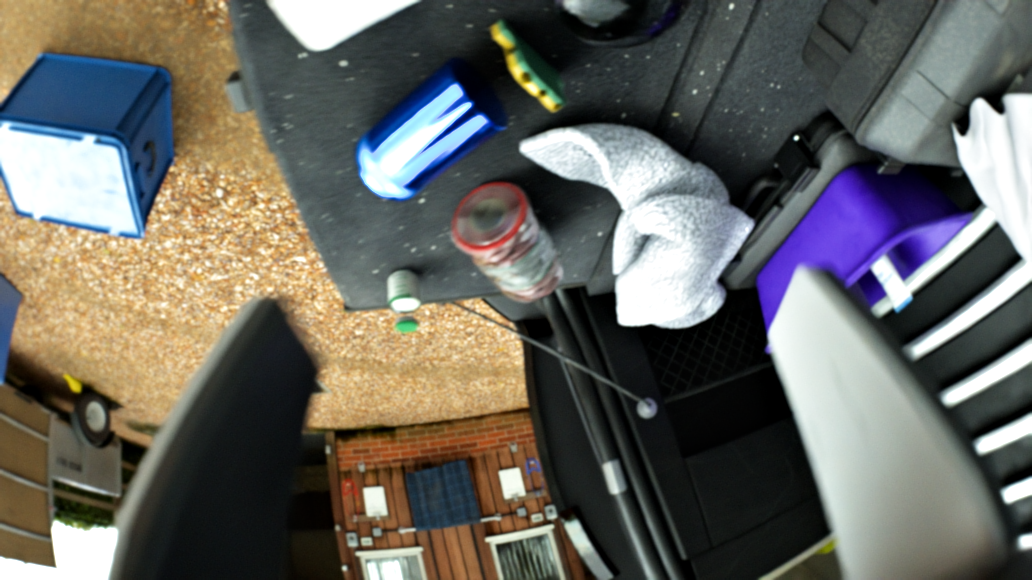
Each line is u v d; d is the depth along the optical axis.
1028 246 0.194
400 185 0.231
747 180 0.409
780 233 0.407
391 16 0.192
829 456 0.056
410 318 0.364
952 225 0.316
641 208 0.318
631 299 0.428
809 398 0.065
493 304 0.701
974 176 0.212
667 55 0.260
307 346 0.068
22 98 0.337
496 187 0.315
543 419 0.655
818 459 0.059
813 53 0.256
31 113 0.363
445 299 0.457
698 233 0.309
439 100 0.202
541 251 0.328
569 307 0.534
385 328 2.244
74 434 1.595
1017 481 0.250
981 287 0.350
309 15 0.103
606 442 0.453
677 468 0.426
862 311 0.057
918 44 0.166
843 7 0.217
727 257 0.402
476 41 0.221
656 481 0.414
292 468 0.055
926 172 0.421
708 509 0.400
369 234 0.334
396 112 0.214
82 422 1.696
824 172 0.337
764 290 0.451
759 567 0.362
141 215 0.757
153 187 0.828
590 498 0.587
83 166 0.530
